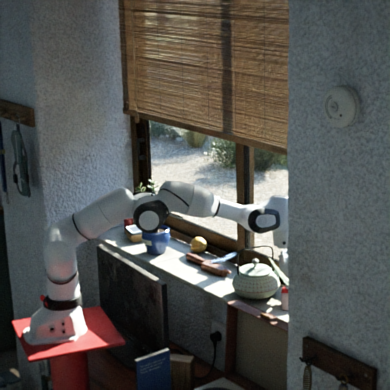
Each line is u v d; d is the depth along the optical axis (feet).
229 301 10.306
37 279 13.023
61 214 12.529
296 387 8.462
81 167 12.562
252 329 9.830
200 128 11.098
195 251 11.832
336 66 7.227
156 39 11.543
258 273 10.235
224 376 10.626
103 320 10.514
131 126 12.891
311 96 7.530
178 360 10.196
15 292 13.827
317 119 7.526
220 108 10.714
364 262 7.390
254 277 10.213
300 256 8.053
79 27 12.072
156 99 11.819
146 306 10.593
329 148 7.474
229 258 11.314
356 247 7.437
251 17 9.920
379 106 6.927
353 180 7.312
